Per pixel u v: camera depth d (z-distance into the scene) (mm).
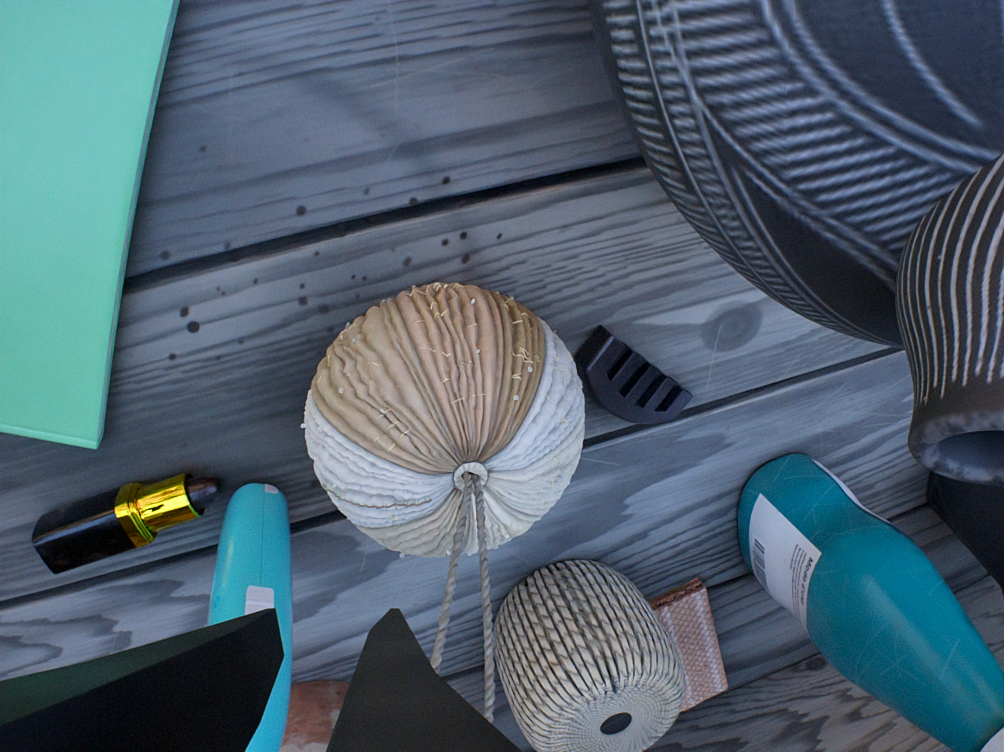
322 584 296
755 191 127
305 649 308
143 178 212
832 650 282
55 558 235
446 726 64
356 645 315
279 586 214
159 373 239
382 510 205
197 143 212
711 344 296
